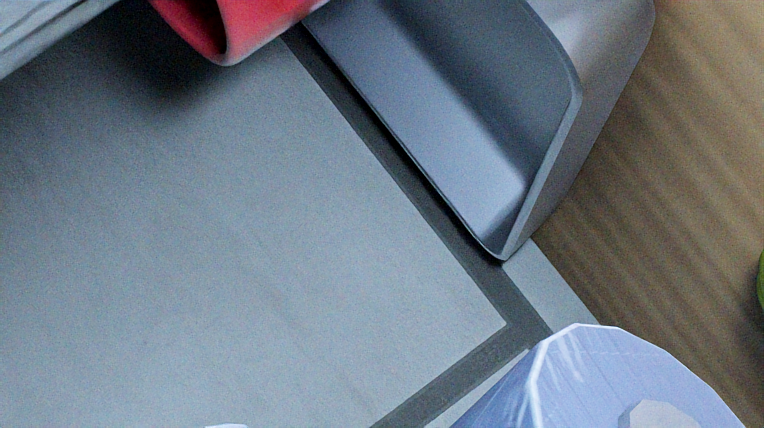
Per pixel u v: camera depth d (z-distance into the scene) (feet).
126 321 1.571
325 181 1.625
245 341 1.568
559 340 0.174
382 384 1.558
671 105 1.052
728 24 0.897
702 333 1.299
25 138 1.631
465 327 1.579
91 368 1.554
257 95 1.653
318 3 0.665
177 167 1.625
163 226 1.604
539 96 1.260
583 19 0.915
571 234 1.462
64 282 1.582
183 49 1.668
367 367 1.563
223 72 1.661
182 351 1.563
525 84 1.272
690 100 1.017
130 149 1.630
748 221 1.058
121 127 1.638
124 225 1.603
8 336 1.562
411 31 1.444
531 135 1.346
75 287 1.581
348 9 1.462
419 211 1.617
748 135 0.970
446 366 1.565
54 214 1.605
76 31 1.672
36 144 1.629
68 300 1.576
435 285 1.592
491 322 1.581
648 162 1.160
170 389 1.550
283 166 1.629
